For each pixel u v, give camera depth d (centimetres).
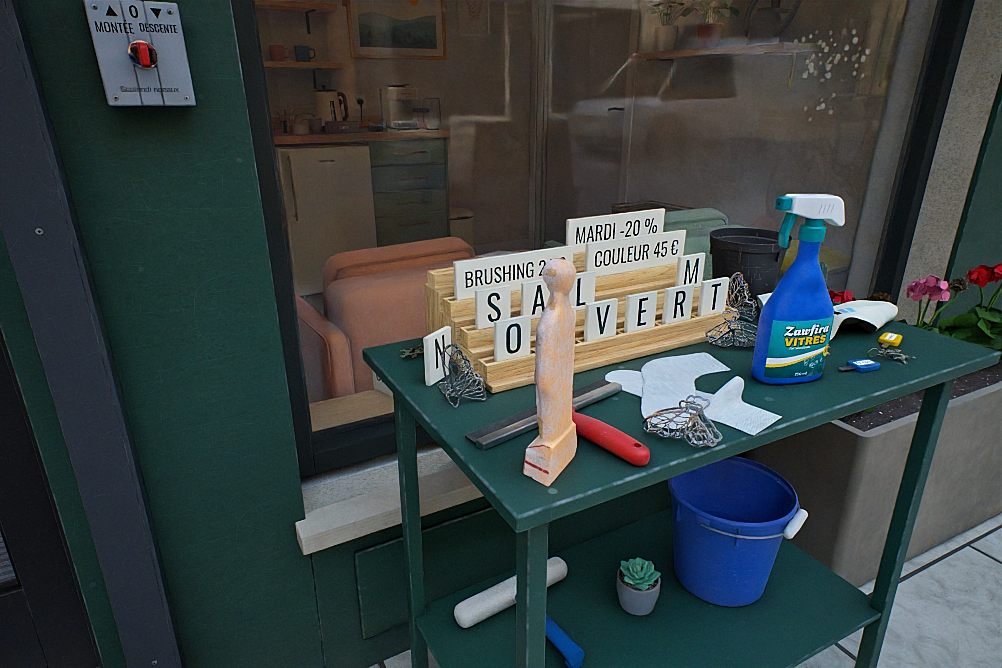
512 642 119.7
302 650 130.1
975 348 107.3
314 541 117.9
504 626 123.2
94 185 88.3
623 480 72.2
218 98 91.8
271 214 113.0
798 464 155.8
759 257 122.2
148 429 101.9
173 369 100.7
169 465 105.3
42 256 81.0
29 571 126.8
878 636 128.7
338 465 135.7
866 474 144.1
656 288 117.3
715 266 128.7
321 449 133.4
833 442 146.4
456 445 79.0
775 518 131.8
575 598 129.7
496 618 125.0
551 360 66.4
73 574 127.5
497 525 143.6
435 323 106.5
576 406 86.4
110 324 94.6
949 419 154.3
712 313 112.7
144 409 100.6
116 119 87.1
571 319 68.8
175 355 100.2
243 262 100.5
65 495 99.3
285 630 126.6
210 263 98.3
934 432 112.1
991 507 183.6
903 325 117.3
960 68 191.6
